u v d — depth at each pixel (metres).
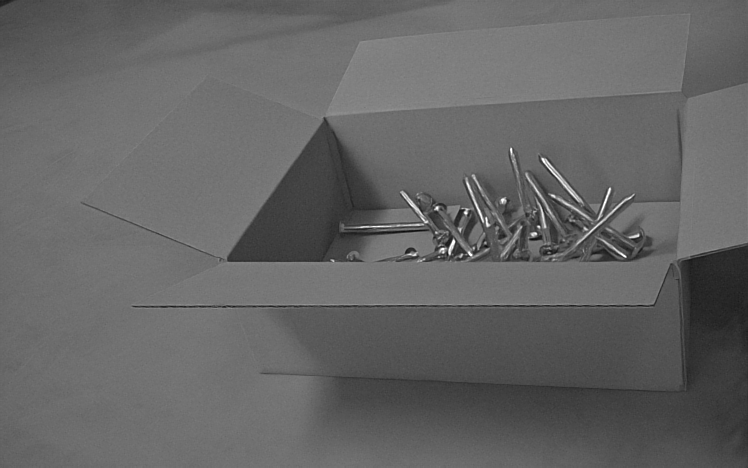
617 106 0.747
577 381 0.625
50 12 1.744
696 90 0.946
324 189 0.830
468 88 0.802
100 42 1.518
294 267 0.621
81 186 1.067
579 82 0.768
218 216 0.697
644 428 0.586
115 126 1.199
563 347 0.612
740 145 0.631
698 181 0.617
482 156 0.809
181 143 0.752
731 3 1.109
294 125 0.813
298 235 0.778
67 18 1.683
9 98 1.380
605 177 0.786
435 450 0.608
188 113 0.786
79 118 1.250
